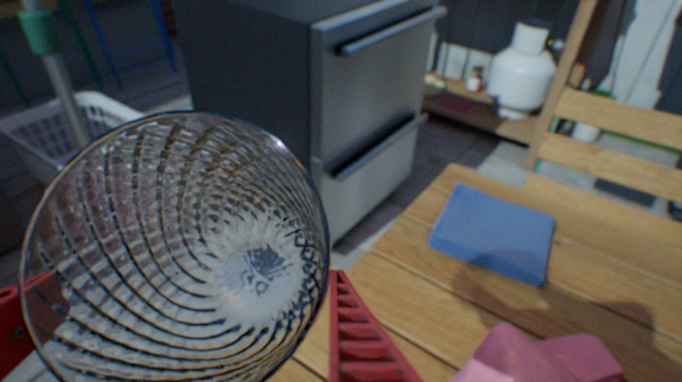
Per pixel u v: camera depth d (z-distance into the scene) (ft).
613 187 6.463
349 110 4.118
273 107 4.123
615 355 1.578
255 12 3.690
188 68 4.630
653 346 1.617
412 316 1.667
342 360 0.292
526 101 7.090
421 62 4.965
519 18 7.953
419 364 1.511
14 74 7.612
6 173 6.237
